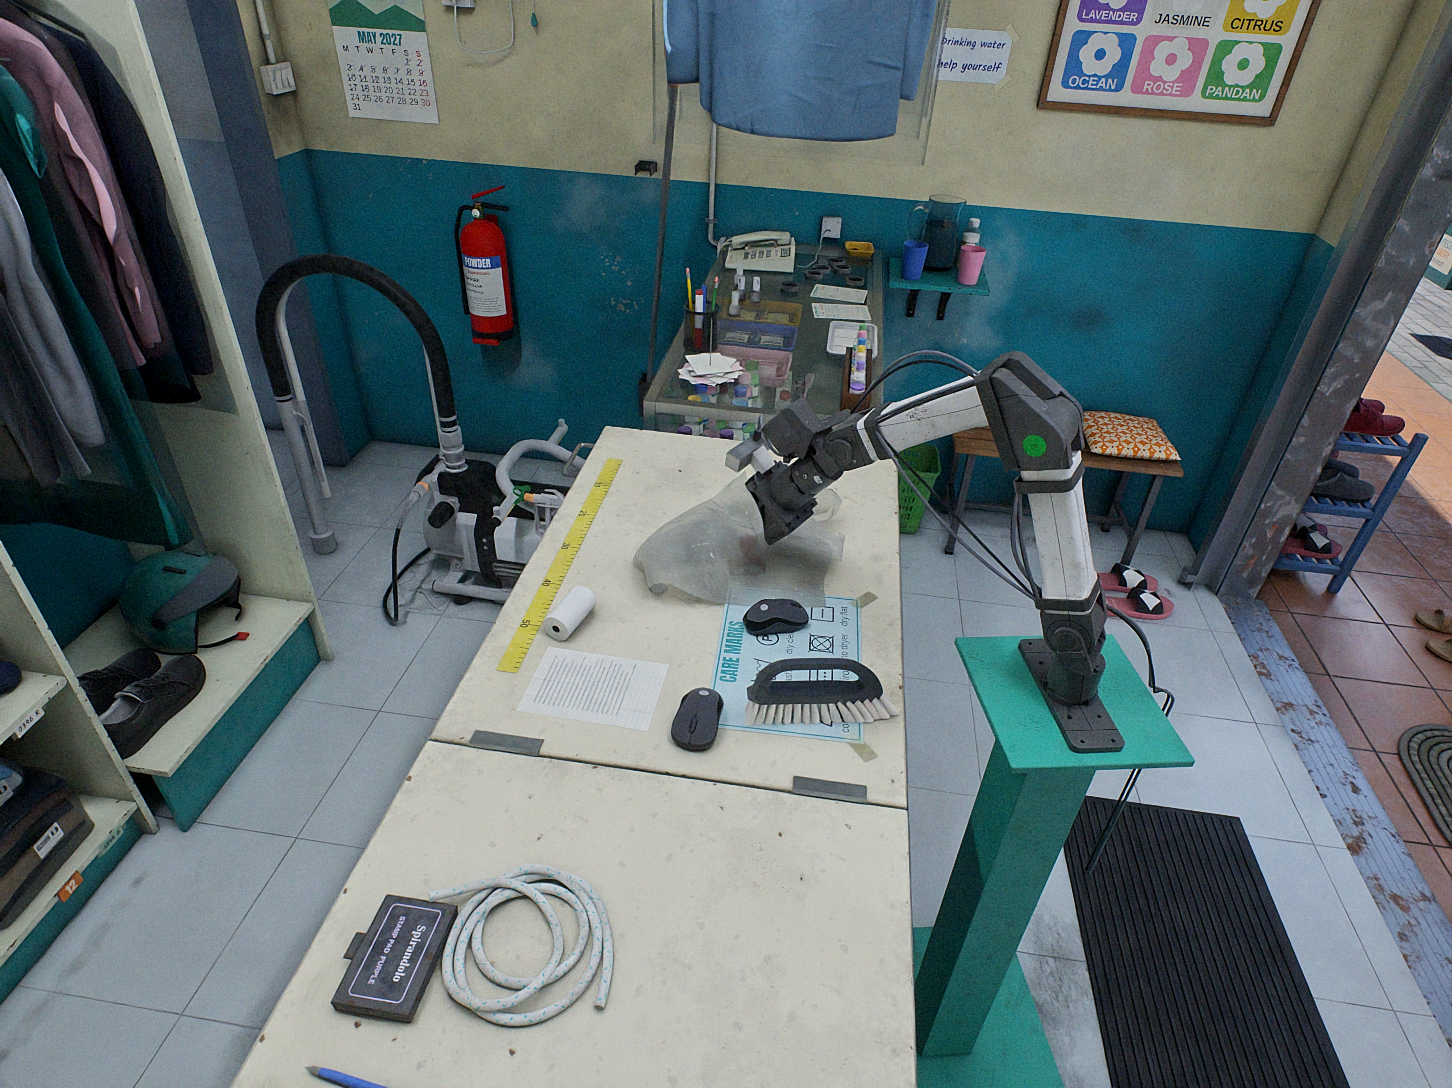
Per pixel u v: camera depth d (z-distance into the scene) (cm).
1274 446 262.4
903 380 300.4
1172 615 279.1
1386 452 262.5
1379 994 179.0
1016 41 238.7
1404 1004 177.5
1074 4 231.4
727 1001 83.2
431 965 83.2
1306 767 228.7
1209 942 185.8
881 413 107.1
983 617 273.6
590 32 252.1
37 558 202.6
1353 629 277.7
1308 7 224.8
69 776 186.5
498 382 323.3
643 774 105.0
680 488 159.3
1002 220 265.9
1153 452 271.1
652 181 273.8
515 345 313.5
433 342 232.9
